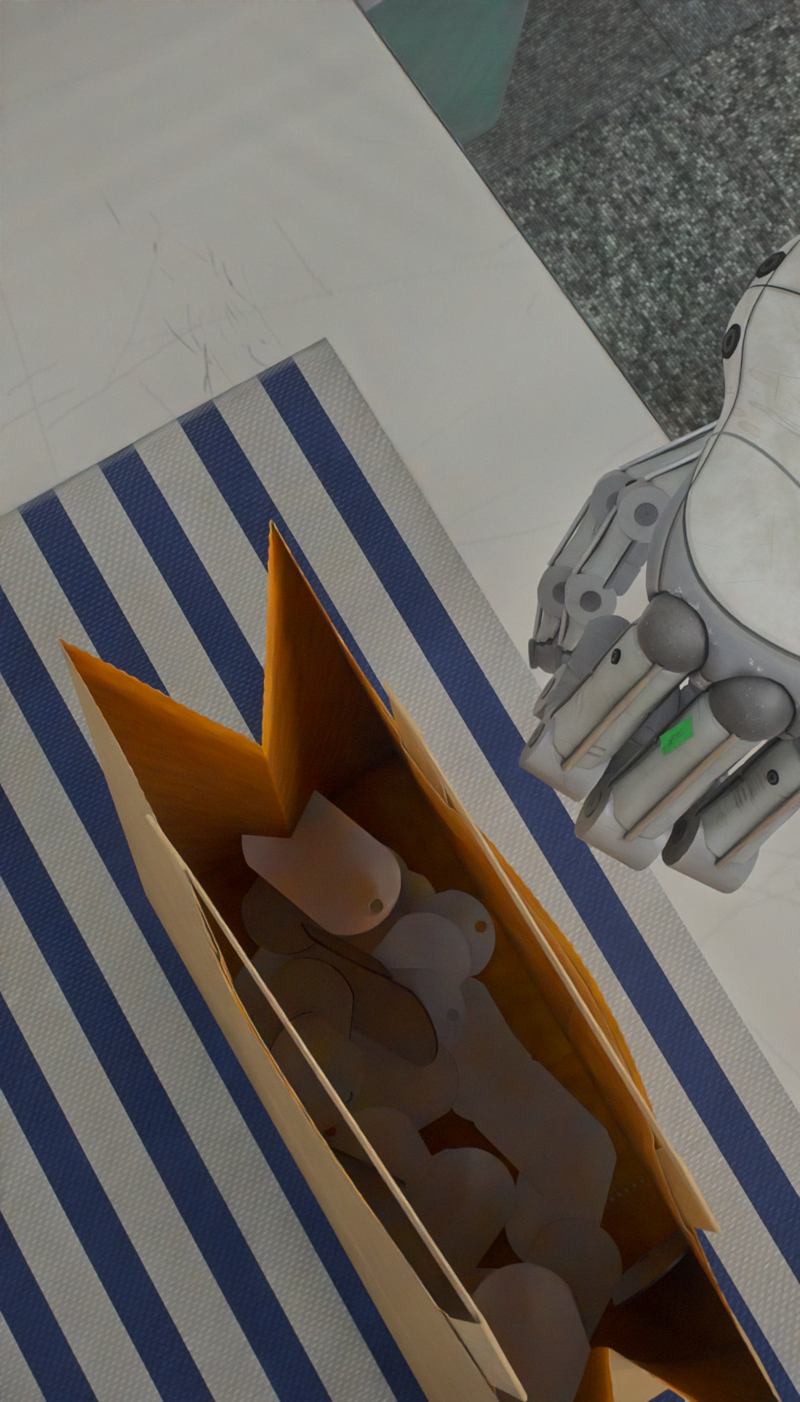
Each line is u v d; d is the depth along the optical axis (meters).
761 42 1.788
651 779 0.492
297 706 0.521
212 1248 0.688
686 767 0.484
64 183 0.781
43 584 0.742
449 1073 0.692
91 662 0.451
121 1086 0.701
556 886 0.713
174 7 0.797
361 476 0.749
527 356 0.762
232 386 0.761
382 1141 0.689
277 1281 0.685
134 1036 0.705
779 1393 0.675
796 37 1.788
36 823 0.722
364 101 0.786
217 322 0.767
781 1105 0.695
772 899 0.714
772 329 0.480
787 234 1.746
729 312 1.731
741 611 0.463
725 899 0.714
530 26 1.795
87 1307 0.684
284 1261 0.687
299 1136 0.577
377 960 0.693
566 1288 0.586
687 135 1.769
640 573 0.742
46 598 0.741
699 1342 0.677
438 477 0.751
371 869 0.614
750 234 1.747
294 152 0.782
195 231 0.775
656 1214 0.687
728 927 0.712
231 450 0.753
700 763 0.482
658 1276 0.634
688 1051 0.700
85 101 0.788
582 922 0.710
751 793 0.494
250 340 0.765
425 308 0.767
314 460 0.750
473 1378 0.444
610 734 0.490
